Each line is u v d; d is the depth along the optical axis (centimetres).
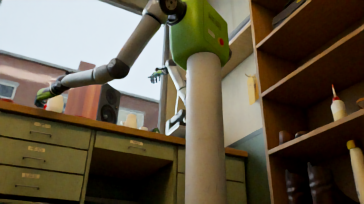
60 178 143.5
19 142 141.7
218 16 148.1
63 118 153.5
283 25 151.2
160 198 180.5
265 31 178.5
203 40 128.3
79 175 148.0
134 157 171.1
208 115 116.1
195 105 119.2
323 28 152.6
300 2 157.9
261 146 192.5
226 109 240.2
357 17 145.7
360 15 144.5
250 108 212.1
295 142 126.2
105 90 186.9
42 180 139.6
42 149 145.0
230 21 267.6
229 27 266.7
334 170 140.7
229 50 160.2
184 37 131.8
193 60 130.0
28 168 141.2
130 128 168.4
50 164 144.0
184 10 136.2
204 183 104.0
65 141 151.5
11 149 138.9
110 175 205.6
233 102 233.4
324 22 148.9
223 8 285.9
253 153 198.0
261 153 191.0
